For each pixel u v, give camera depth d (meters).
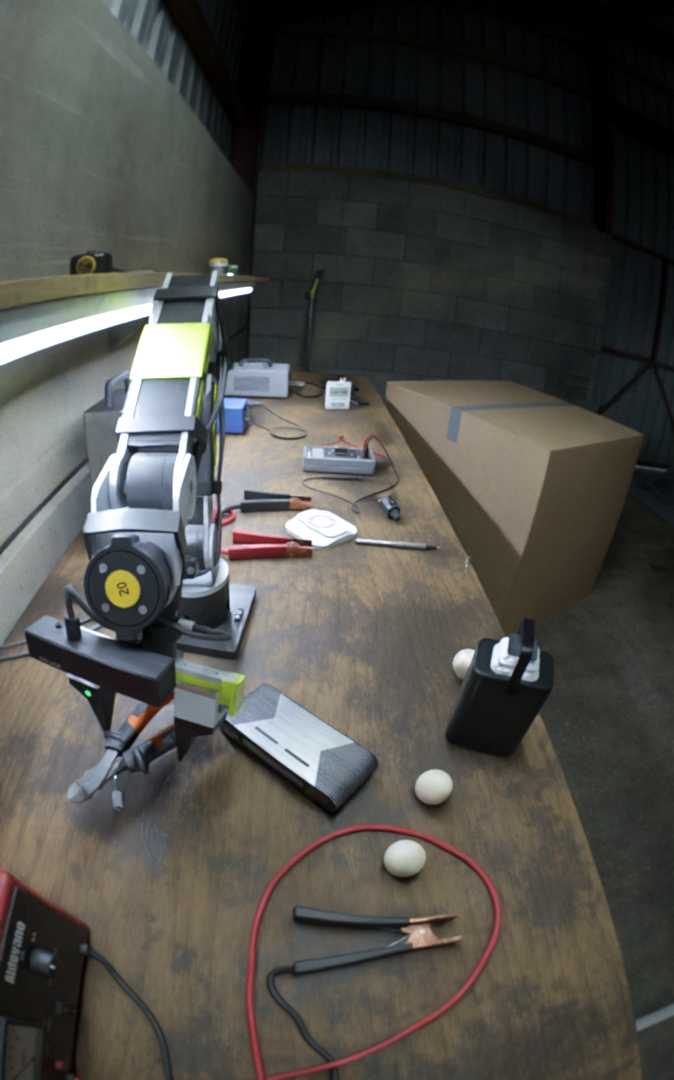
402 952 0.252
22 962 0.131
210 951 0.251
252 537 0.823
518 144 2.748
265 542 0.824
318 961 0.238
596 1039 0.118
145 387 0.407
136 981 0.207
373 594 0.728
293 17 2.153
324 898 0.312
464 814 0.393
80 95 0.472
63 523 0.765
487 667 0.427
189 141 1.131
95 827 0.345
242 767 0.441
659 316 3.481
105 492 0.349
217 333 0.510
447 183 2.921
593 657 1.807
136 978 0.209
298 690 0.547
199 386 0.415
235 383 1.694
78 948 0.204
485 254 3.095
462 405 1.801
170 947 0.247
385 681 0.567
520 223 2.951
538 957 0.230
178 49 1.135
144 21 0.775
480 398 1.961
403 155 2.873
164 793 0.398
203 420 0.525
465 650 0.568
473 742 0.462
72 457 0.788
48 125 0.432
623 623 2.013
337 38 2.286
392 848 0.335
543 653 0.443
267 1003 0.209
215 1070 0.135
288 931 0.278
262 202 2.907
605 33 1.864
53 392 0.687
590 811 1.126
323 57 2.397
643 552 2.664
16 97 0.326
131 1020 0.167
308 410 1.617
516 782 0.424
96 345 0.834
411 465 1.220
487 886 0.311
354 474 1.141
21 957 0.133
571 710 1.545
